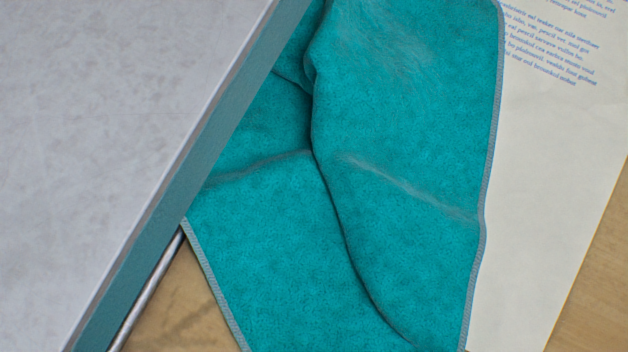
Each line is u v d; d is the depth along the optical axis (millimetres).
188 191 222
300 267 464
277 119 483
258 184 463
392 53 486
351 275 461
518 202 478
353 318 456
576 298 461
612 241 470
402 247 454
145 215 207
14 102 220
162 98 216
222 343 455
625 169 484
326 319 456
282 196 465
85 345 204
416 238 455
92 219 206
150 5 227
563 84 500
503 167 484
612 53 506
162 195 211
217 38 221
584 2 517
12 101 221
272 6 224
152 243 215
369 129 469
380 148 473
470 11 512
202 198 459
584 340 453
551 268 465
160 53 221
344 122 464
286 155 475
